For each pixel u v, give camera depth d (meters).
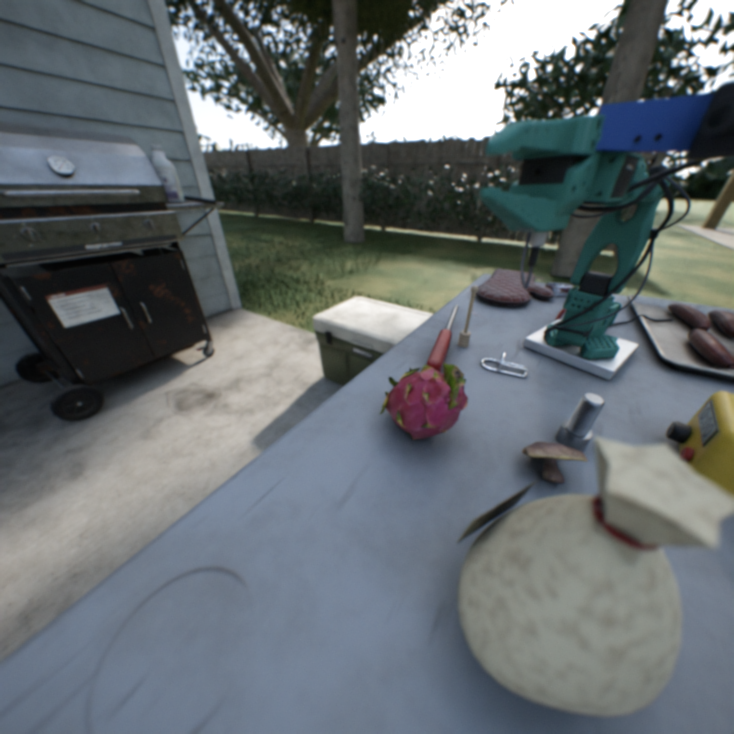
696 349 0.508
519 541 0.146
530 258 0.226
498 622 0.134
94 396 1.361
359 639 0.183
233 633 0.185
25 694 0.161
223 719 0.155
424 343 0.526
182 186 1.945
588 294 0.404
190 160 1.938
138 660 0.173
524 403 0.386
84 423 1.343
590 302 0.402
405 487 0.276
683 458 0.284
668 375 0.452
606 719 0.158
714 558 0.228
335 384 1.642
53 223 1.093
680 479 0.106
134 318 1.434
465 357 0.486
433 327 0.585
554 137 0.173
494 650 0.132
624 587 0.115
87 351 1.321
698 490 0.102
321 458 0.303
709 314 0.639
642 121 0.176
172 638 0.182
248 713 0.157
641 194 0.271
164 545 0.228
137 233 1.313
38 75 1.340
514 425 0.350
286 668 0.172
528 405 0.383
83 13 1.392
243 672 0.170
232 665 0.172
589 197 0.209
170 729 0.152
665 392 0.414
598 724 0.156
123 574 0.211
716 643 0.185
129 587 0.204
